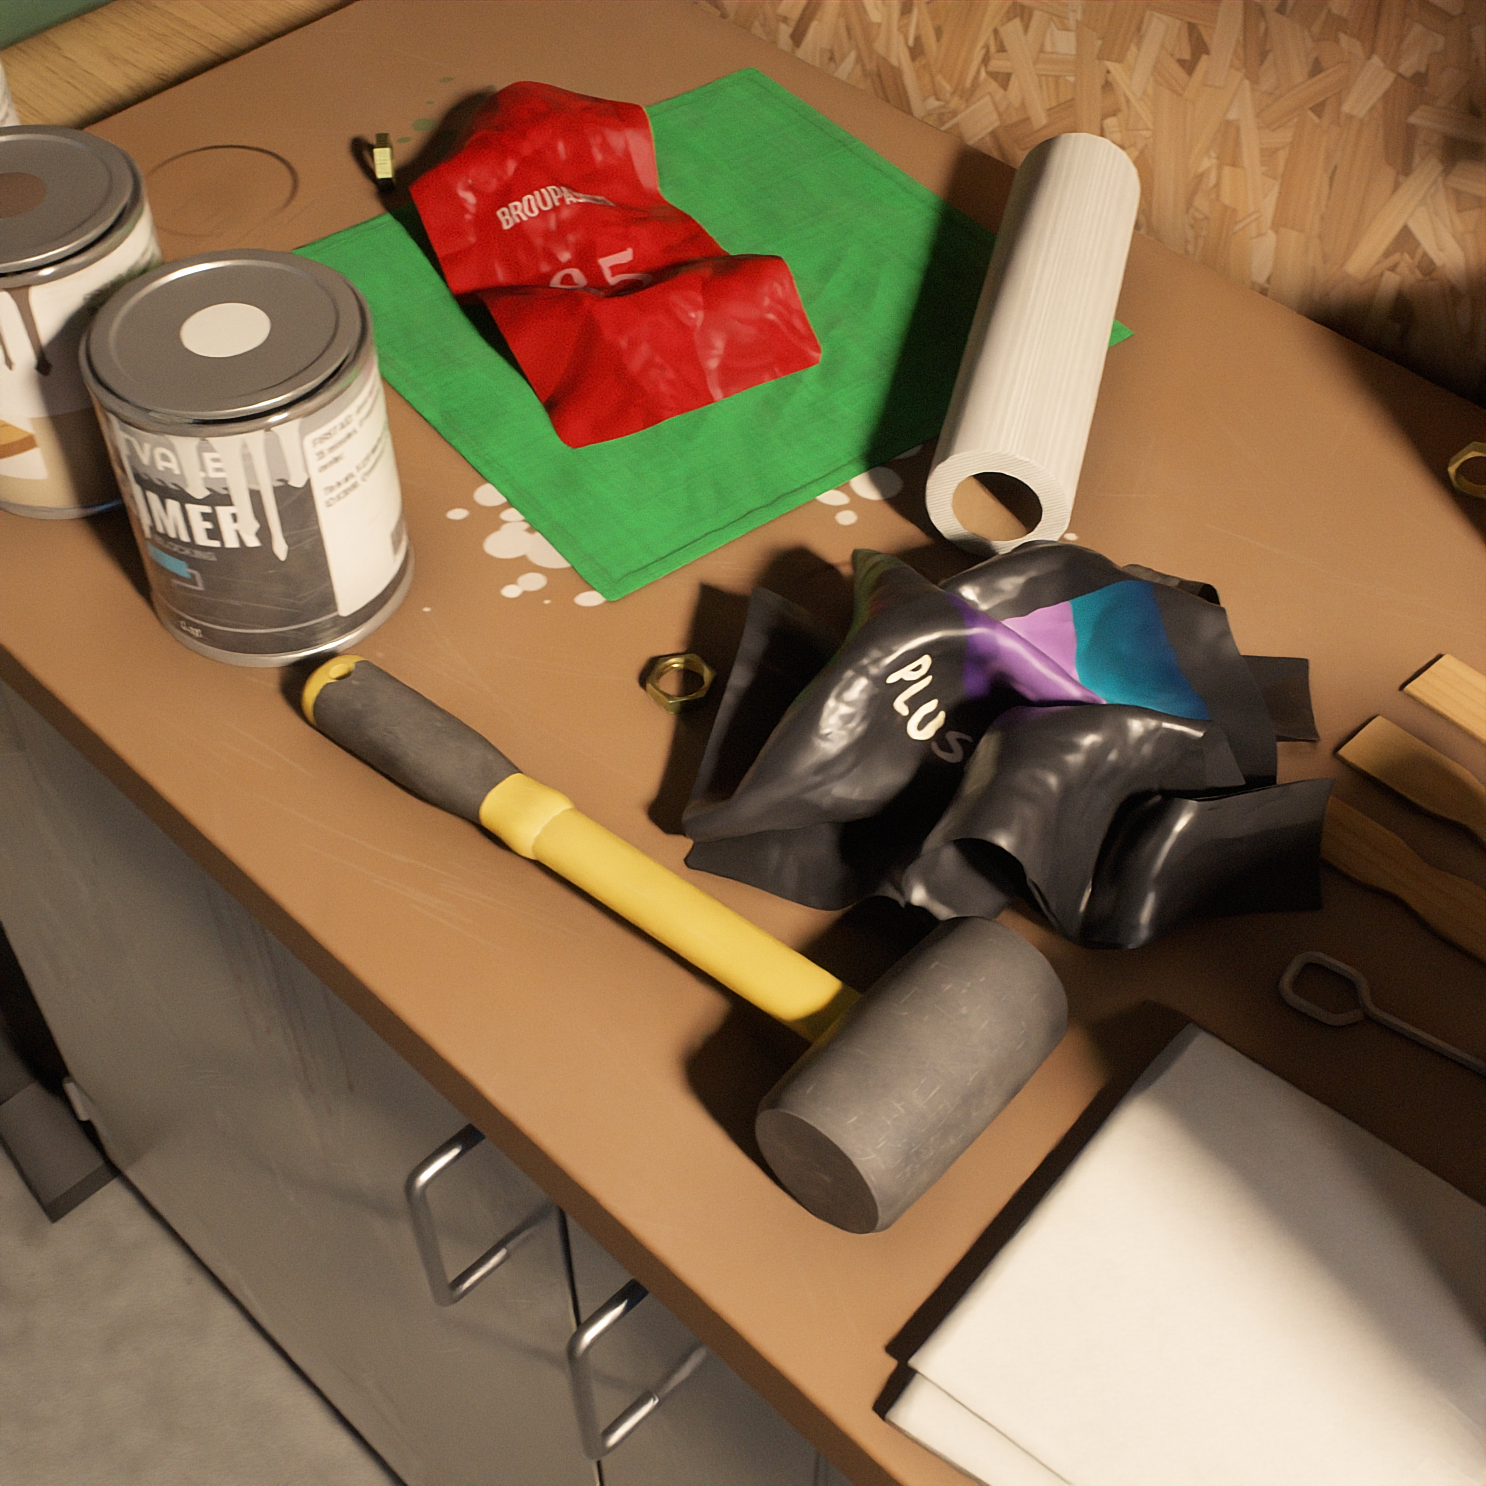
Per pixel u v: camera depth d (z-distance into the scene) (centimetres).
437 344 96.5
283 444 75.2
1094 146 95.9
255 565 78.9
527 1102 69.6
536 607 85.2
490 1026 71.6
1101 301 90.4
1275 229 98.8
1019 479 88.2
